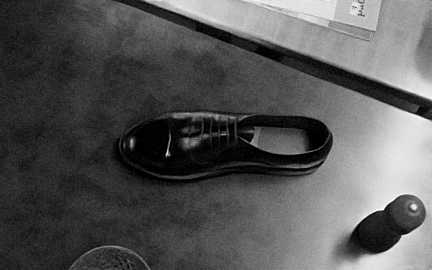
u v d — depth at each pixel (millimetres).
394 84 1131
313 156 1016
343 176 1093
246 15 1154
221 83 1129
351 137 1112
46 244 1044
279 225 1067
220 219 1066
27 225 1051
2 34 1137
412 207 898
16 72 1120
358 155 1104
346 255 1058
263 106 1121
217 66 1137
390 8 1169
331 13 1153
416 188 1093
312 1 1158
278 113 1118
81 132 1096
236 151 1006
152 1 1168
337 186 1088
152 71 1130
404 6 1171
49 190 1067
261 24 1151
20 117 1099
